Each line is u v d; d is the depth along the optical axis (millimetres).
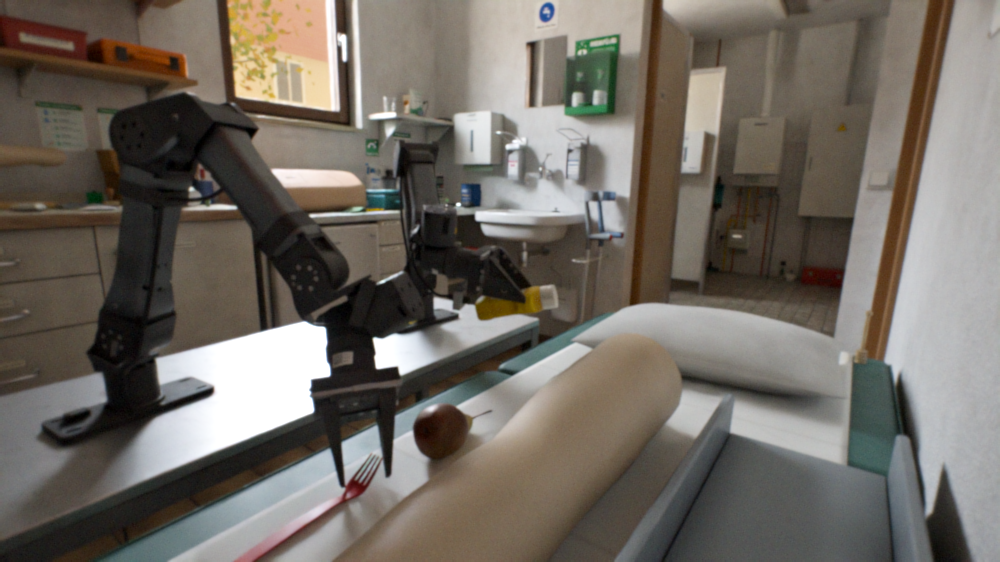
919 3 1807
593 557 460
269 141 2398
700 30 5231
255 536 480
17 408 682
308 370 836
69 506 482
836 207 5013
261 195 570
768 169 5233
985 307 477
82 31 1623
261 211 574
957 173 738
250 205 574
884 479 570
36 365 1409
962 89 821
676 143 3354
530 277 3033
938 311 702
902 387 916
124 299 618
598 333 963
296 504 528
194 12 2064
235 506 525
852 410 779
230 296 1828
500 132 2738
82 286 1469
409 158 1023
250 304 1894
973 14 840
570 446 463
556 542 413
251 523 498
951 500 480
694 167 4330
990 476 386
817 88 5131
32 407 686
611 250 2679
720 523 490
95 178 1875
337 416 531
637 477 588
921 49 1713
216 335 1806
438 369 903
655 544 416
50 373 1437
